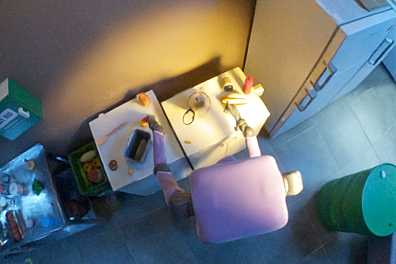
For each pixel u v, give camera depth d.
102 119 1.749
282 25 1.297
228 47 1.867
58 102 1.453
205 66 1.980
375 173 1.439
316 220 2.185
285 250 2.126
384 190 1.390
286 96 1.717
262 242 2.177
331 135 2.438
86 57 1.253
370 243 1.722
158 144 1.400
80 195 2.248
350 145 2.382
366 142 2.371
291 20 1.186
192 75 2.016
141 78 1.715
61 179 2.311
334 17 0.872
